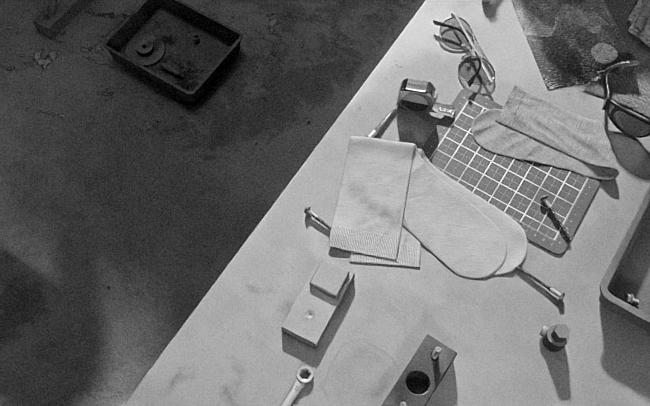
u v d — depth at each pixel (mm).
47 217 2025
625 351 1013
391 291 1041
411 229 1077
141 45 2253
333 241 1063
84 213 2033
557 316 1032
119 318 1908
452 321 1025
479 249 1067
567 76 1209
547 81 1204
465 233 1077
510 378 992
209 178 2090
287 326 999
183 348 998
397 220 1081
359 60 2282
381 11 2367
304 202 1098
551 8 1270
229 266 1051
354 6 2373
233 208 2052
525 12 1264
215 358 994
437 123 1164
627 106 1186
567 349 1012
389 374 990
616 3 1280
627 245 1027
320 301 1015
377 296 1037
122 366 1854
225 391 975
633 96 1195
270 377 984
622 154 1148
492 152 1140
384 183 1105
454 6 1267
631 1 1281
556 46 1235
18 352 1863
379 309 1029
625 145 1156
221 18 2338
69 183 2072
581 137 1150
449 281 1050
